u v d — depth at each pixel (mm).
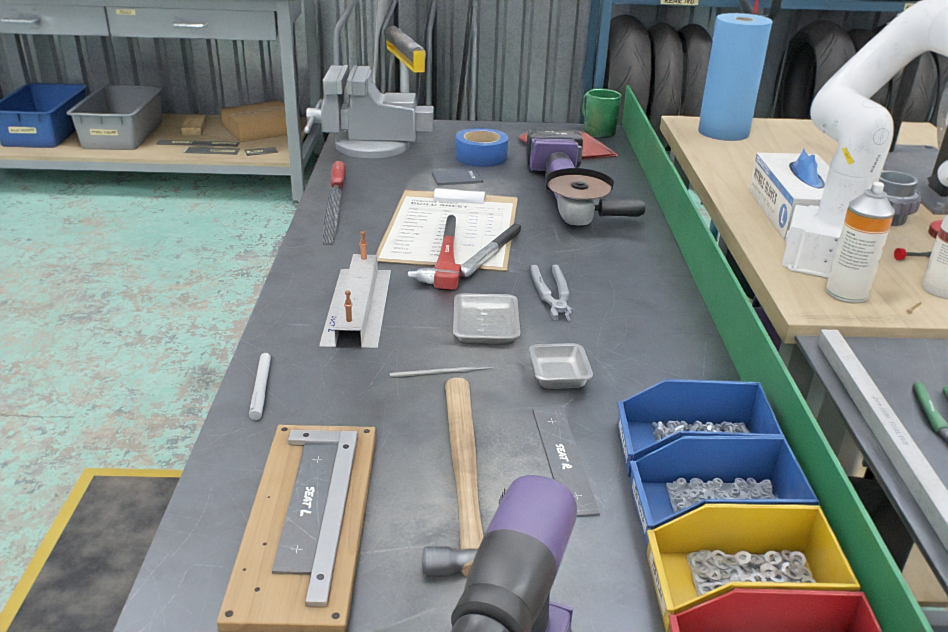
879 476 1042
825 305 1397
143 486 2287
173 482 2303
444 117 4526
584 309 1365
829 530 859
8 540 2123
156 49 4336
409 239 1558
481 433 1089
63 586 1992
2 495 2258
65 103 3957
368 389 1164
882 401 1129
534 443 1075
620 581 887
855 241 1357
